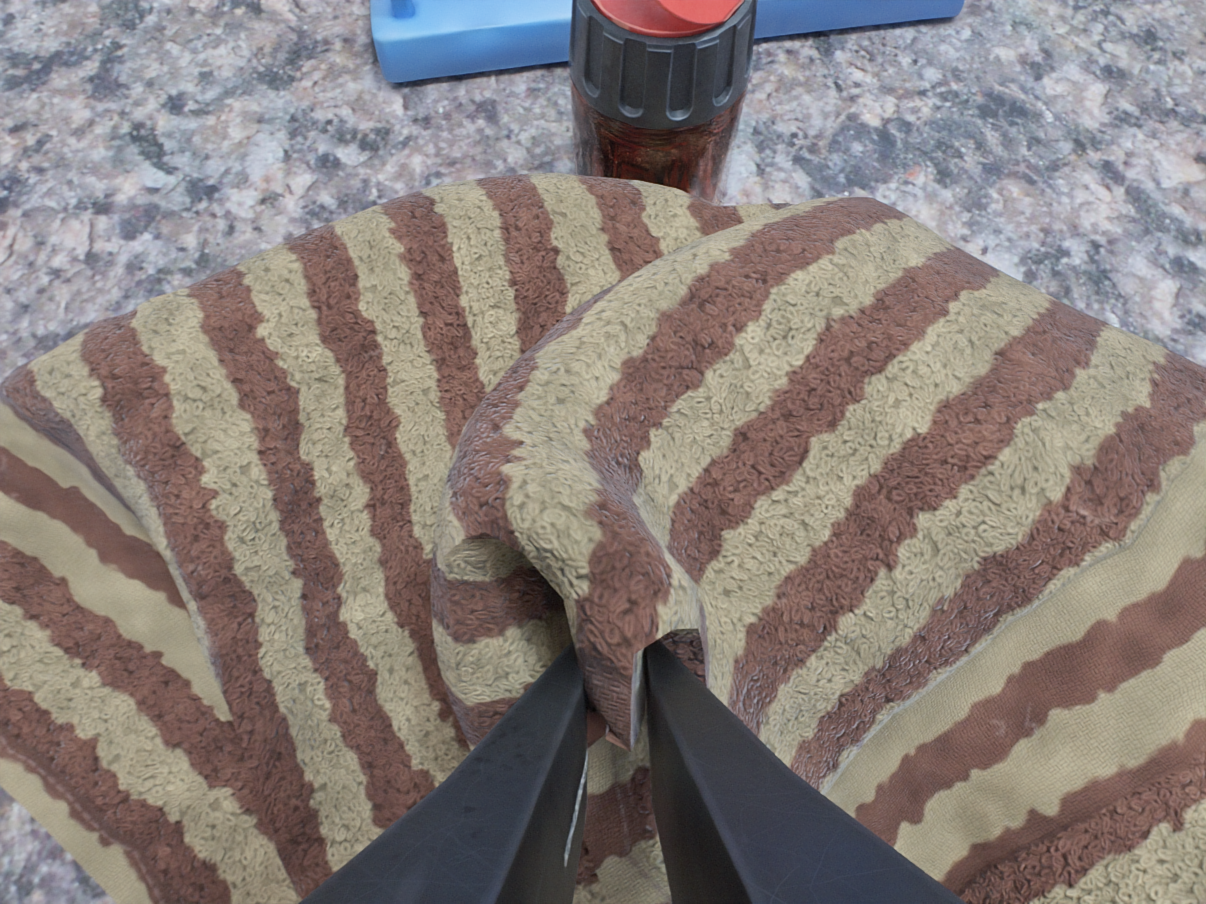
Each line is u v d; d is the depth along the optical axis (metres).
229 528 0.163
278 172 0.245
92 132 0.251
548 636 0.135
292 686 0.167
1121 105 0.252
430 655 0.184
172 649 0.189
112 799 0.179
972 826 0.152
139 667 0.188
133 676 0.188
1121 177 0.242
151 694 0.187
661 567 0.113
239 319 0.175
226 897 0.172
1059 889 0.141
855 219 0.163
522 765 0.089
